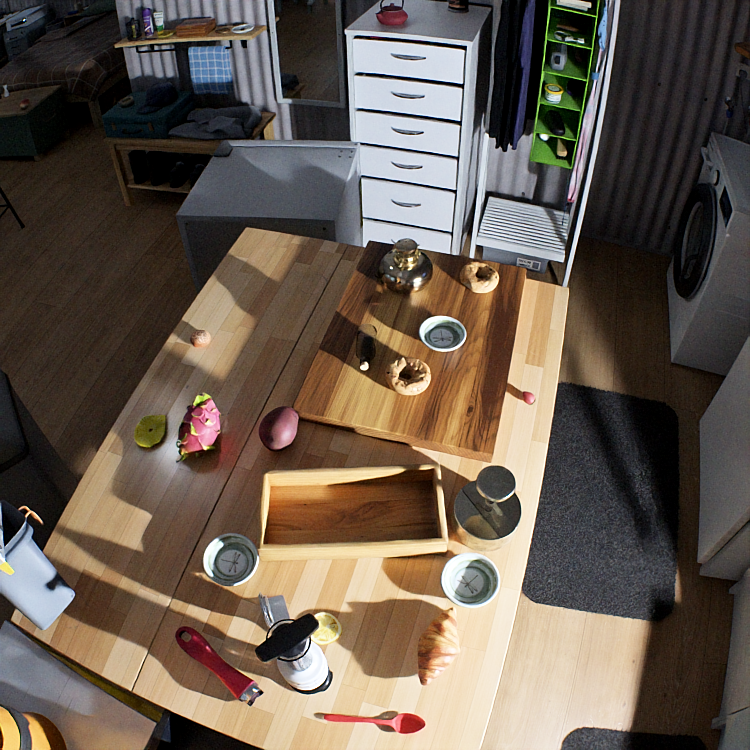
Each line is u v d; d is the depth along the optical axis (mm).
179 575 974
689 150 2421
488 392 1176
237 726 809
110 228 3117
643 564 1864
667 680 1602
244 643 901
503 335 1270
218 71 2678
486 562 967
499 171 2869
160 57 2856
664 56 2133
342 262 1470
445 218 2550
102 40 3877
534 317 1345
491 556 993
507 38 1926
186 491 1079
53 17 5226
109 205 3267
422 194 2492
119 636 896
